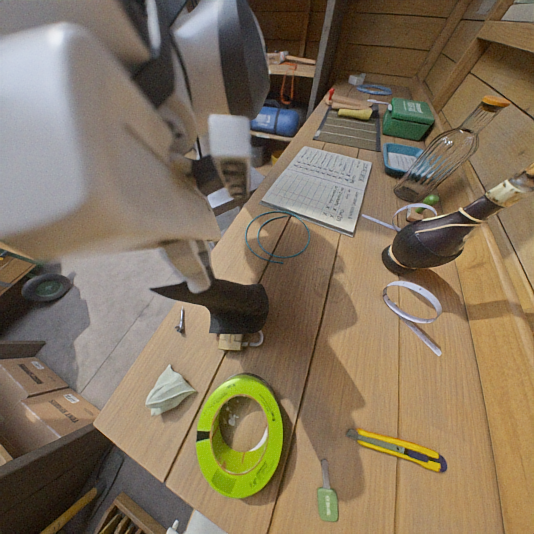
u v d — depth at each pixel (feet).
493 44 1.784
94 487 2.252
